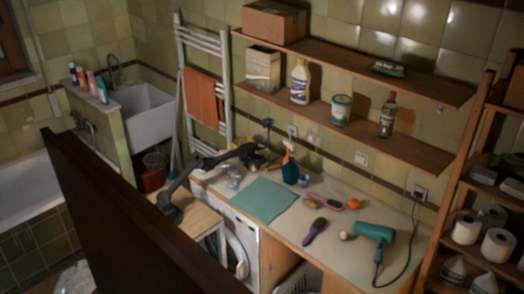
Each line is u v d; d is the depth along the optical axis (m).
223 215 2.479
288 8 2.169
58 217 2.908
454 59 1.754
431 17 1.748
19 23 2.886
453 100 1.647
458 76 1.771
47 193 3.421
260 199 2.358
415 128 2.020
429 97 1.667
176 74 3.331
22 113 3.132
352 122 2.158
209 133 3.352
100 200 0.580
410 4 1.787
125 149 3.108
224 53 2.651
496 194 1.566
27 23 2.896
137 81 3.679
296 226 2.189
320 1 2.099
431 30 1.771
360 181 2.418
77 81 3.148
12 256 2.760
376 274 1.922
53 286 2.900
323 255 2.027
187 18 2.927
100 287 0.871
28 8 2.893
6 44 2.949
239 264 2.453
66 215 2.950
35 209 2.759
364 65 1.930
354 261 1.998
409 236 2.138
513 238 1.692
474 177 1.632
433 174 1.798
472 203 1.974
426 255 1.902
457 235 1.783
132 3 3.350
